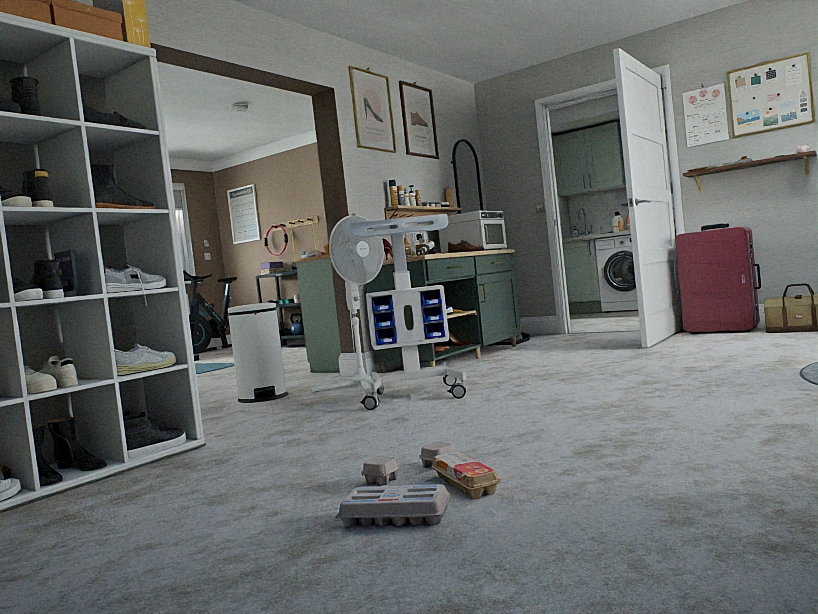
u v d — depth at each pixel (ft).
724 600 4.042
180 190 26.473
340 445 8.953
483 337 15.862
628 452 7.223
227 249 27.577
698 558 4.617
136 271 9.266
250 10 12.920
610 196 25.776
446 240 17.120
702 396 9.467
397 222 11.384
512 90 19.325
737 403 8.841
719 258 15.464
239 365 13.413
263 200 26.001
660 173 16.376
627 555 4.782
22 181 9.254
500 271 16.817
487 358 15.835
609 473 6.604
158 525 6.546
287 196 25.198
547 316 19.363
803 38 15.008
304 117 21.827
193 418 9.734
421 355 14.369
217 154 26.031
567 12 15.078
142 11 9.537
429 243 14.686
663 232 16.240
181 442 9.599
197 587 5.043
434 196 17.863
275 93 18.805
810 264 15.363
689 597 4.121
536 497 6.160
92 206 8.668
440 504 5.798
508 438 8.355
